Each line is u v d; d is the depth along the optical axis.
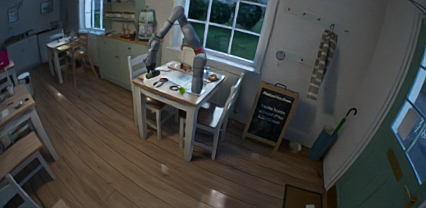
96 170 1.410
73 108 2.080
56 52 2.241
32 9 2.423
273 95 1.805
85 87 2.598
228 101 1.436
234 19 2.012
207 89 1.581
